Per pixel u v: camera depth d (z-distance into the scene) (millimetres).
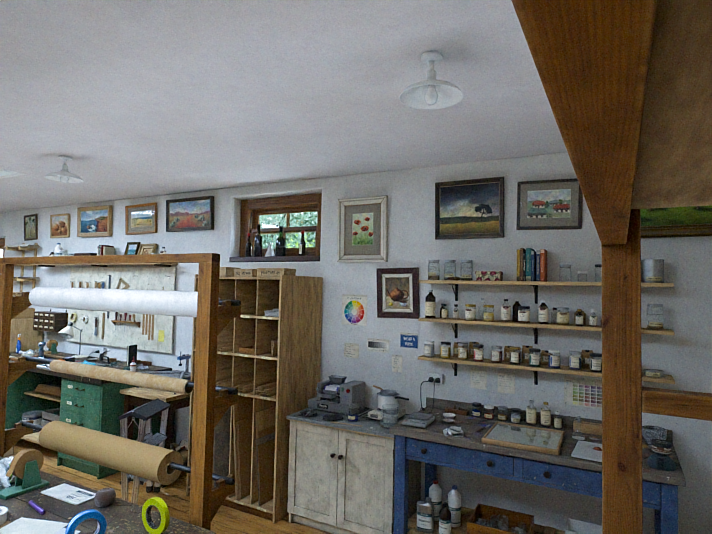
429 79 1972
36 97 2550
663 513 2389
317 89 2369
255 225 4876
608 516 961
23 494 2012
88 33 1880
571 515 3186
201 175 4287
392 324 3873
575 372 3017
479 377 3517
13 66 2186
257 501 3763
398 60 2048
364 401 3835
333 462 3436
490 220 3529
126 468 2150
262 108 2643
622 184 440
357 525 3320
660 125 484
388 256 3922
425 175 3807
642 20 176
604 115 270
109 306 2297
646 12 171
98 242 5754
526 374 3367
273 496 3605
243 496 3821
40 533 1701
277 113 2714
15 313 2629
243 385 3894
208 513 1828
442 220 3704
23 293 2664
